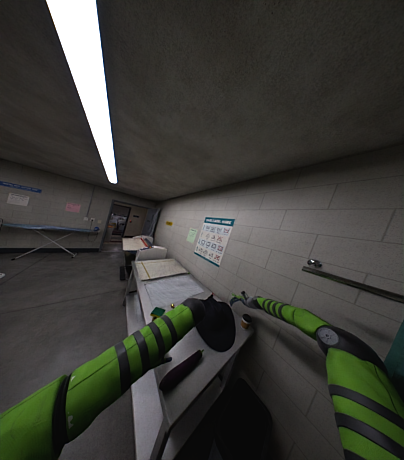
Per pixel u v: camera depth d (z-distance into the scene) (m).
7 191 2.055
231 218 1.126
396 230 0.454
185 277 1.282
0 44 0.409
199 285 1.171
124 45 0.354
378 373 0.203
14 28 0.362
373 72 0.317
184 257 1.655
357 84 0.345
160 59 0.371
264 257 0.813
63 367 0.836
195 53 0.344
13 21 0.347
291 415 0.561
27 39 0.382
